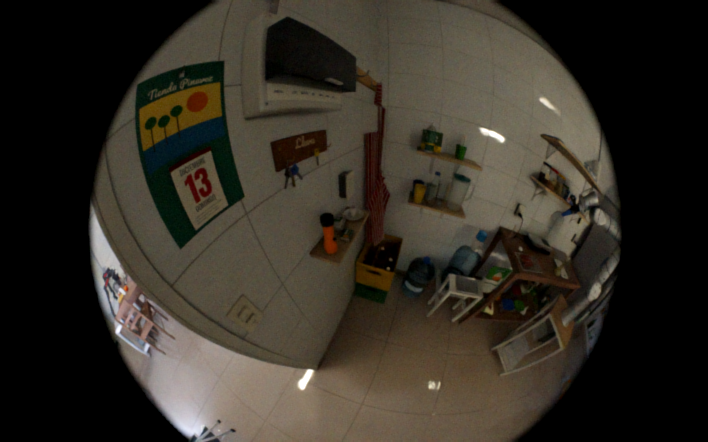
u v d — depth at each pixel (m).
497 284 1.016
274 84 0.162
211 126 0.136
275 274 0.388
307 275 0.561
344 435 0.433
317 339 0.797
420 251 1.423
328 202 0.595
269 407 0.545
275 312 0.404
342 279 1.007
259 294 0.334
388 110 0.832
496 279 1.003
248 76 0.130
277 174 0.321
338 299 1.027
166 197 0.101
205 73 0.070
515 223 0.845
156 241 0.091
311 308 0.647
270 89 0.161
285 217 0.387
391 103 0.795
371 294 1.378
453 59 0.430
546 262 0.566
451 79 0.535
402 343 1.098
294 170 0.333
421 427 0.428
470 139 0.724
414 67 0.577
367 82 0.566
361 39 0.374
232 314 0.241
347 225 0.666
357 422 0.543
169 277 0.113
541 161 0.480
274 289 0.391
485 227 1.007
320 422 0.524
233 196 0.225
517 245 0.747
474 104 0.571
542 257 0.613
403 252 1.512
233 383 0.614
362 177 0.911
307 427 0.465
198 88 0.077
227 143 0.178
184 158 0.114
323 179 0.519
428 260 1.220
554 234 0.623
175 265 0.126
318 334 0.797
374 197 0.961
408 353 1.018
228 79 0.116
